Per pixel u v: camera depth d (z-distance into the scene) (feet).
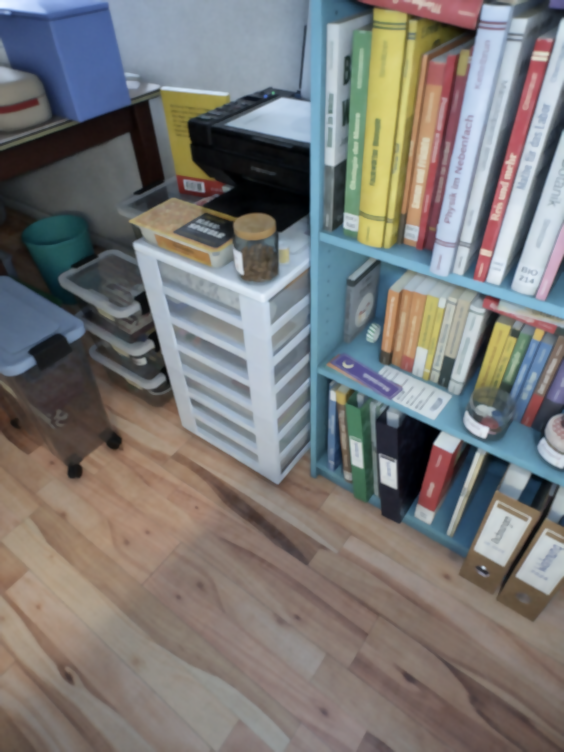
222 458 4.629
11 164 4.279
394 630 3.508
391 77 2.111
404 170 2.406
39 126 4.111
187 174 4.855
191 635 3.533
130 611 3.668
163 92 4.405
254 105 3.767
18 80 3.900
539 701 3.181
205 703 3.236
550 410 2.886
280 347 3.922
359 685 3.276
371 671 3.332
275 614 3.614
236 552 3.963
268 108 3.673
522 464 2.888
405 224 2.611
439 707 3.175
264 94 3.930
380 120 2.238
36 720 3.208
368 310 3.719
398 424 3.359
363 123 2.328
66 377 4.092
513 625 3.506
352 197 2.591
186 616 3.627
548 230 2.082
